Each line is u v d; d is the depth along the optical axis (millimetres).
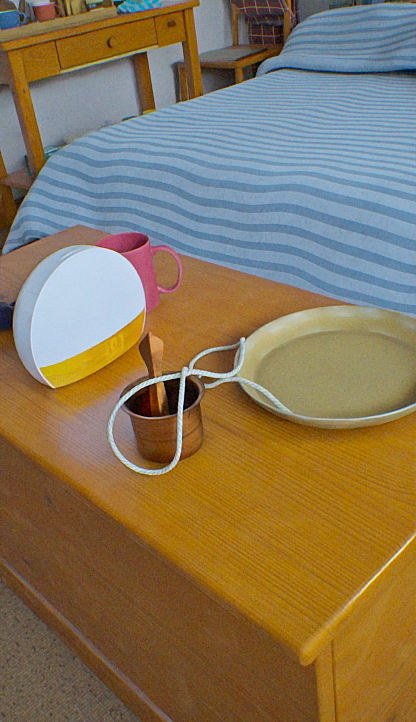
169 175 1304
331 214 1055
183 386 699
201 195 1241
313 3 3203
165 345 931
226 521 639
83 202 1493
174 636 777
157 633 812
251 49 3210
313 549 597
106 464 734
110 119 3184
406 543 591
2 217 2939
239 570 588
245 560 597
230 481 685
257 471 692
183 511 658
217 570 592
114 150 1440
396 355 822
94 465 735
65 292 833
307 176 1116
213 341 923
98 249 872
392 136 1225
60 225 1524
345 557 585
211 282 1079
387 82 1607
